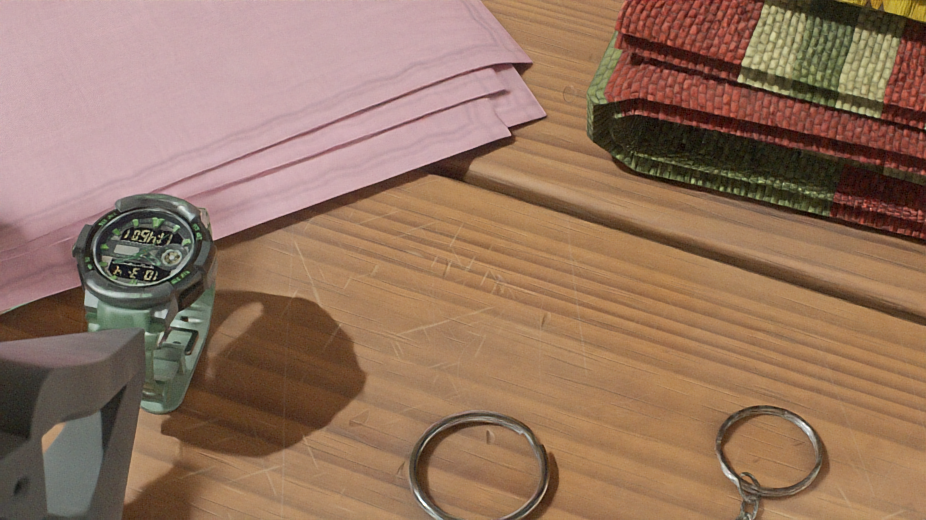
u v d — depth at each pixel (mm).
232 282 393
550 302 390
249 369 376
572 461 360
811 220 409
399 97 425
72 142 411
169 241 346
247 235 403
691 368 378
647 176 418
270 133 414
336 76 428
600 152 423
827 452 363
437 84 429
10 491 219
